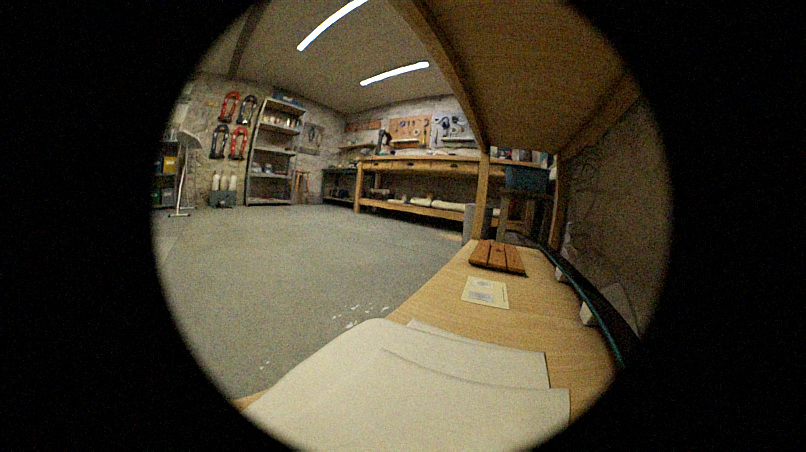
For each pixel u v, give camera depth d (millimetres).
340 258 893
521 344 200
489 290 406
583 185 547
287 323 337
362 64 1851
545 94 357
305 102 2678
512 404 87
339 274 713
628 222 208
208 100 847
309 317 396
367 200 2654
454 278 478
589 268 403
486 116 647
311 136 3065
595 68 131
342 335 214
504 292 393
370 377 141
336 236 1298
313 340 315
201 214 901
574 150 538
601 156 363
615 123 222
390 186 3181
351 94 2755
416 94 2717
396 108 3070
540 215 1398
